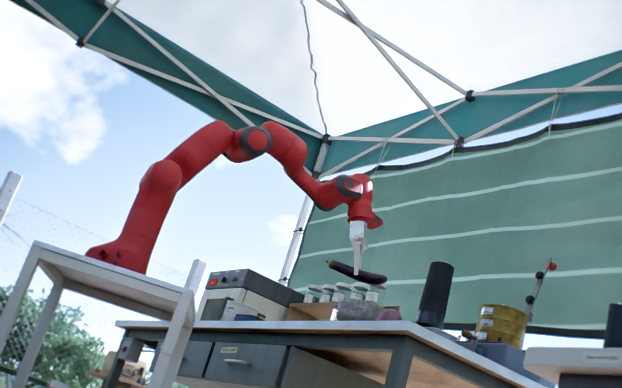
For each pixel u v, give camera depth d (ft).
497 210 10.090
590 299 8.442
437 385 8.314
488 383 7.020
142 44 12.754
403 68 12.403
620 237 8.476
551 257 8.629
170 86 12.962
